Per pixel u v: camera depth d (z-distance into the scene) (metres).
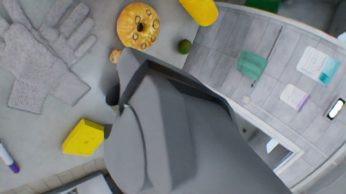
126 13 0.186
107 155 0.070
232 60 1.328
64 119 0.229
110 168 0.063
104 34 0.204
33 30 0.107
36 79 0.138
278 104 1.019
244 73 1.181
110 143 0.065
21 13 0.083
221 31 1.353
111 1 0.174
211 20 0.310
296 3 2.061
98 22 0.182
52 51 0.141
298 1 2.000
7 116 0.122
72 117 0.244
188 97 0.058
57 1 0.111
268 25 0.958
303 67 0.792
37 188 0.881
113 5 0.181
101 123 0.328
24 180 0.184
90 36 0.183
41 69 0.138
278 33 0.906
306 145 0.808
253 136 4.399
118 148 0.053
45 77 0.149
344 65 0.499
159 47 0.333
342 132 0.542
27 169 0.185
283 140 0.984
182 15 0.316
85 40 0.181
